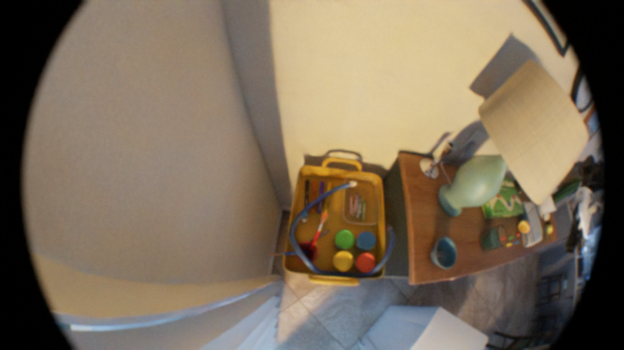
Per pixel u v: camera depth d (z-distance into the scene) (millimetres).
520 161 152
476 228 431
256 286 450
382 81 376
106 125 94
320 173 691
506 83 162
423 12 190
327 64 361
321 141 620
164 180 221
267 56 350
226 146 425
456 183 394
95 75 53
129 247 140
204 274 343
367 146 609
